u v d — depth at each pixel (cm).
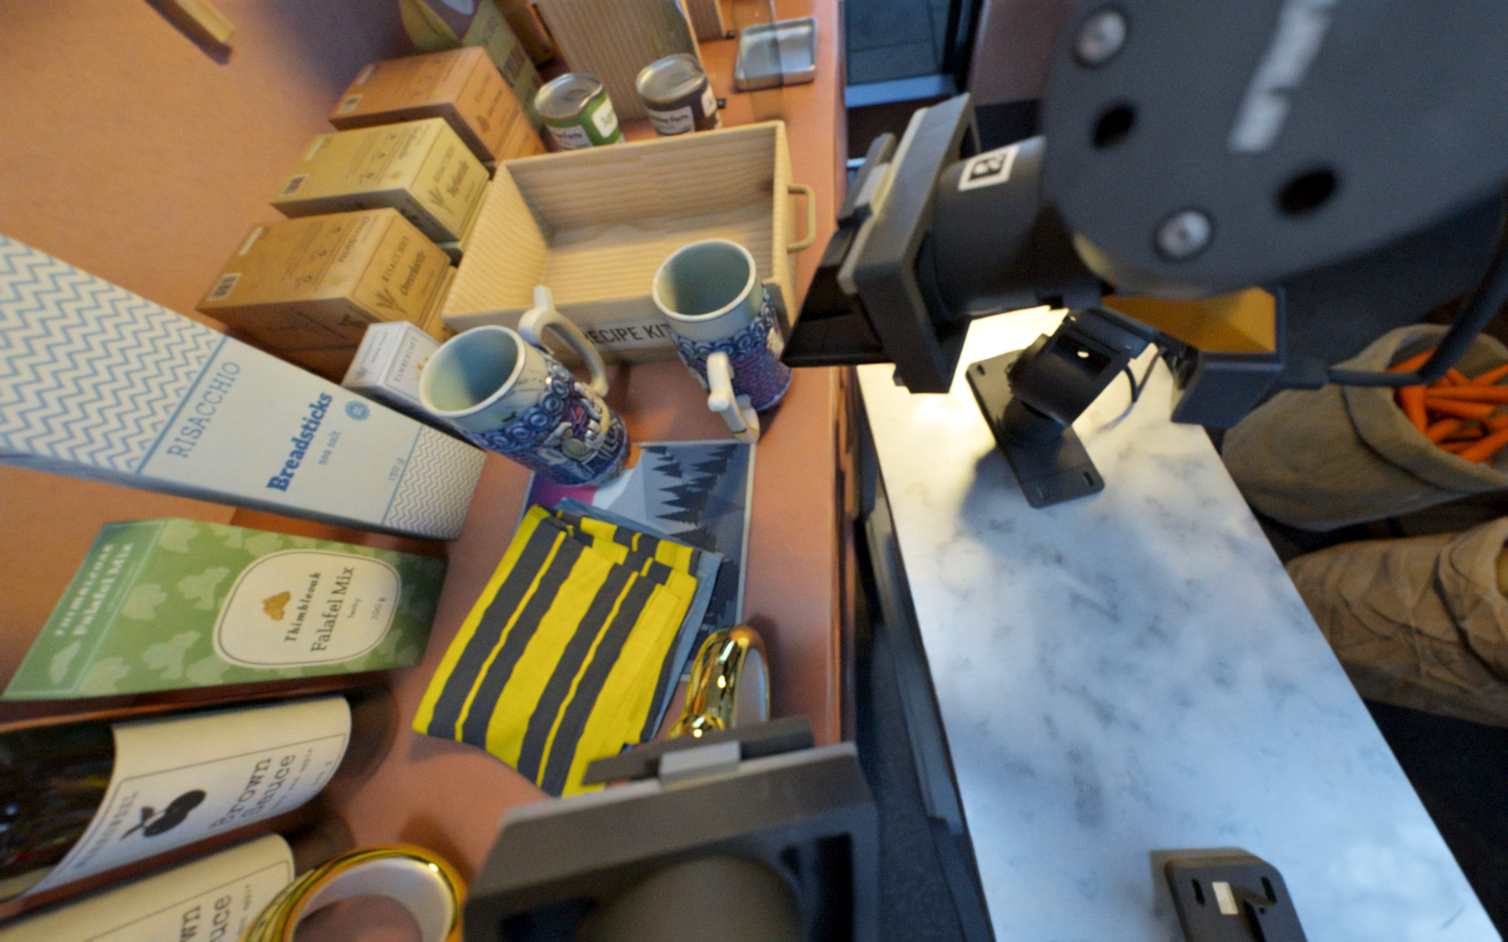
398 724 32.0
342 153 41.1
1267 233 6.1
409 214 40.3
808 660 30.1
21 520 30.9
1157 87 6.3
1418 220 5.3
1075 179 7.1
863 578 123.9
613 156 42.0
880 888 98.1
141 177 36.4
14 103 31.0
